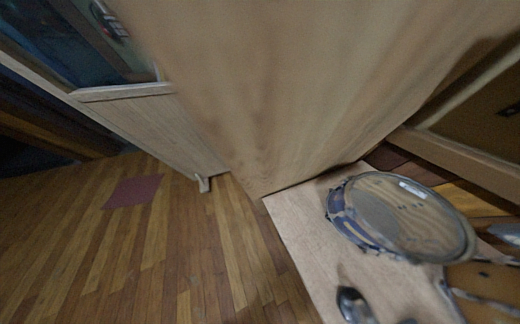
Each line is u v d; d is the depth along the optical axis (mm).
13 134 1178
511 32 226
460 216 292
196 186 1378
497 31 208
